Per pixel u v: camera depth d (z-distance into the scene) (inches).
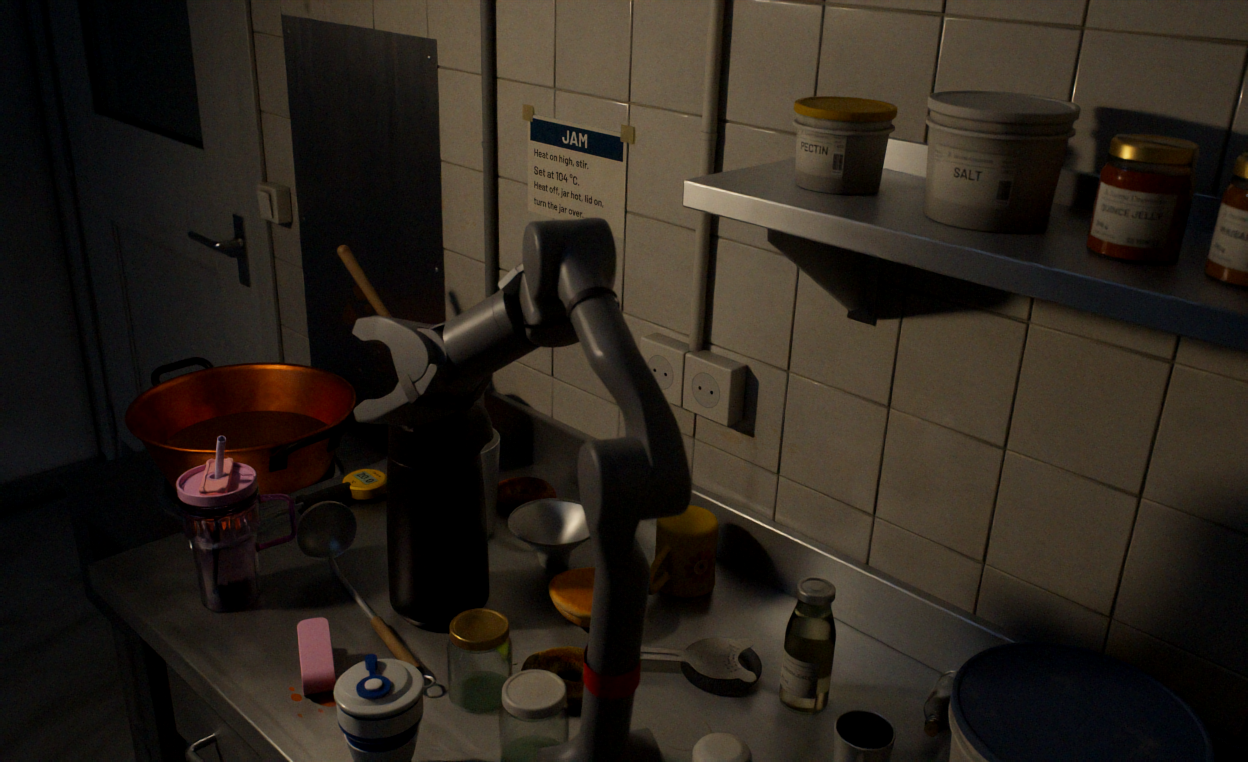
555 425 70.86
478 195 71.54
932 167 40.93
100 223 118.01
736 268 57.99
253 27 85.61
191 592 58.42
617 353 33.24
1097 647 49.16
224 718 51.47
